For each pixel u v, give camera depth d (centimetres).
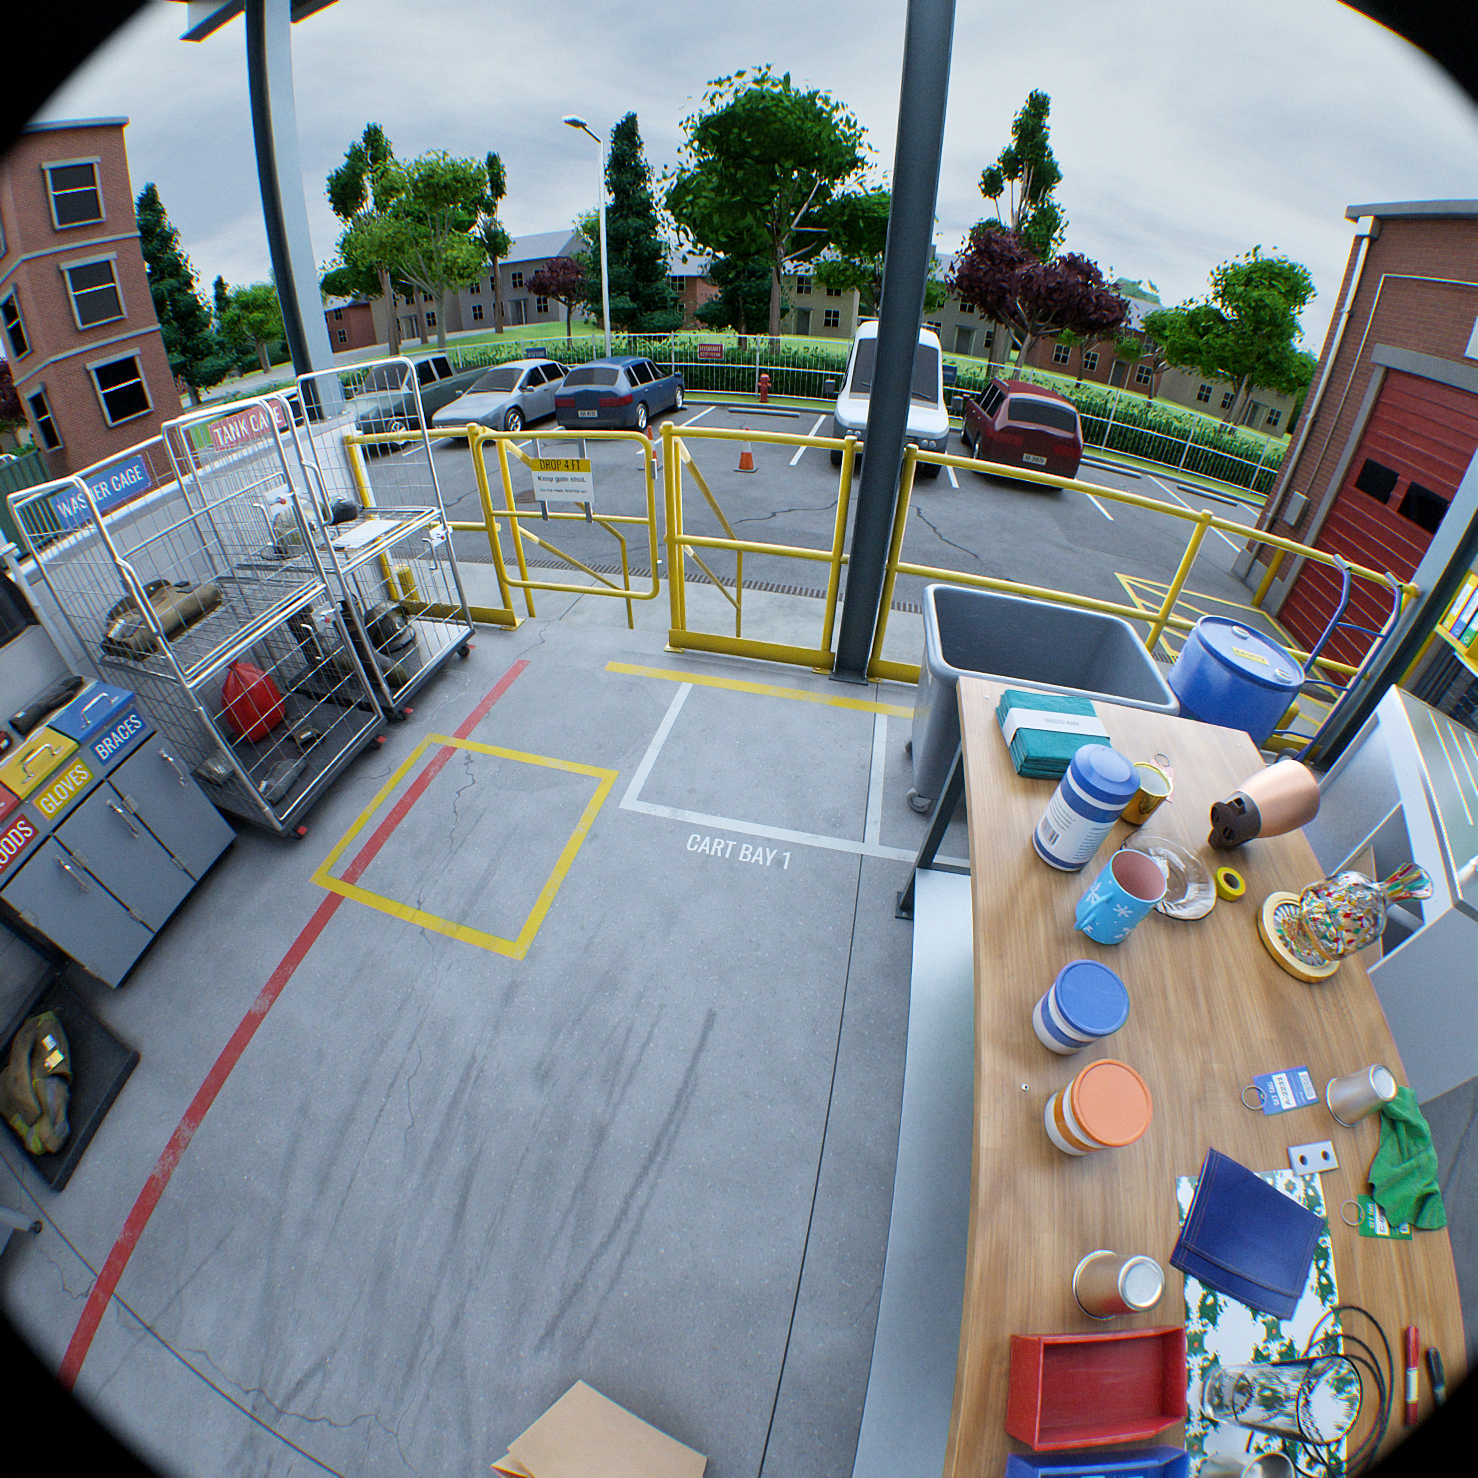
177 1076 111.5
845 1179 118.3
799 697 260.4
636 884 182.7
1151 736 115.6
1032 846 91.8
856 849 197.2
